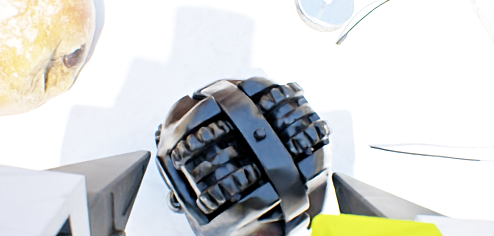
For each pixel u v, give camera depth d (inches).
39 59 6.21
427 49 9.49
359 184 4.96
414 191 7.88
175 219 6.86
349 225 2.15
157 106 7.66
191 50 8.30
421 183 7.98
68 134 7.13
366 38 9.27
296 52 8.76
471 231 2.90
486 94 9.29
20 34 5.77
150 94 7.73
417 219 3.03
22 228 2.21
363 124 8.30
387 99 8.67
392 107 8.61
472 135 8.71
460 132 8.67
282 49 8.72
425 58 9.36
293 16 9.15
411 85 8.94
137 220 6.75
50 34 6.25
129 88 7.71
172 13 8.60
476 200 8.05
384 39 9.36
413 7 9.99
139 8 8.50
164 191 7.02
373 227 2.16
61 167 3.95
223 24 8.72
